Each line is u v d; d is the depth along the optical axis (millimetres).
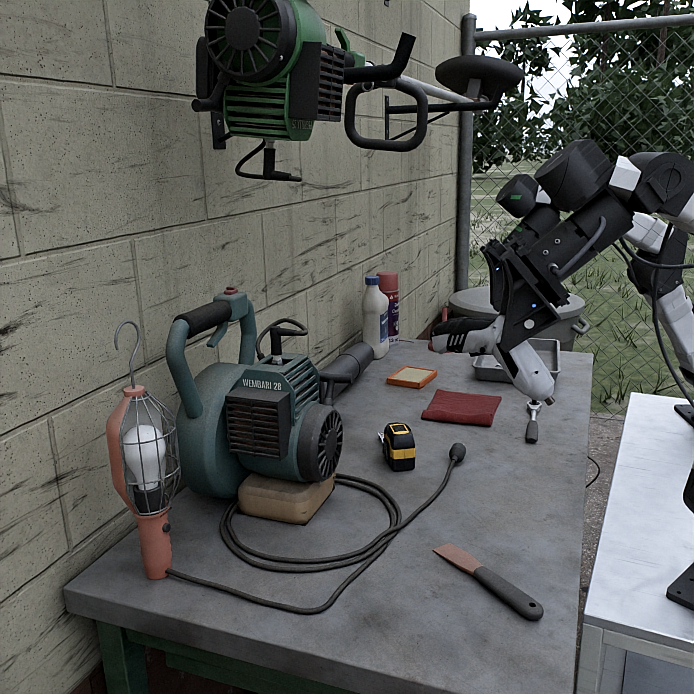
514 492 1099
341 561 925
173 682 1174
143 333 1014
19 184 776
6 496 795
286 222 1446
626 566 949
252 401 947
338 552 946
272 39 832
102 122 895
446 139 2823
